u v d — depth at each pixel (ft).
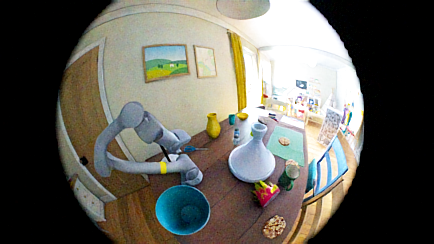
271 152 1.497
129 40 1.264
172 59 2.636
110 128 0.437
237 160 1.295
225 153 1.771
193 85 3.607
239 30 4.058
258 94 8.703
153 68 2.314
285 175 0.763
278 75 11.006
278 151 1.462
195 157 1.765
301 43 2.664
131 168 0.608
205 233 0.459
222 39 3.795
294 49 3.949
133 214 1.310
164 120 3.165
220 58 4.127
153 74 2.390
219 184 1.152
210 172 1.388
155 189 1.043
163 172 0.865
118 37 0.866
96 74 0.862
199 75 3.574
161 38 2.027
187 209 0.780
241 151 1.335
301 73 7.483
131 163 0.642
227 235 0.408
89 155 0.921
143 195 2.441
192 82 3.535
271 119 2.803
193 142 2.260
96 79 0.930
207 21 2.774
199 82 3.756
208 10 2.025
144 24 1.262
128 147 2.312
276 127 2.268
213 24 3.054
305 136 1.534
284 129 2.084
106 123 1.590
